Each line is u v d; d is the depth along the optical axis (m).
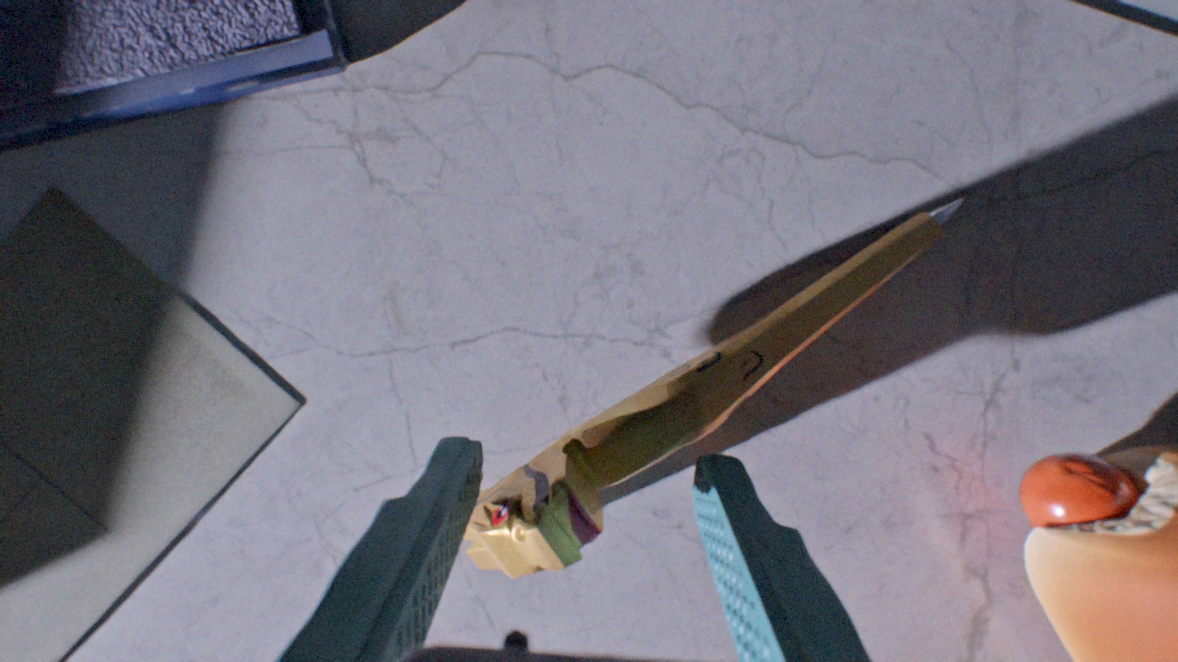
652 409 0.153
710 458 0.151
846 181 0.168
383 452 0.177
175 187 0.166
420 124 0.164
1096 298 0.174
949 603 0.187
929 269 0.172
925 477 0.181
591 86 0.164
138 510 0.177
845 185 0.169
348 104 0.163
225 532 0.180
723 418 0.154
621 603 0.185
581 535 0.139
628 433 0.154
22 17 0.148
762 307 0.173
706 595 0.185
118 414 0.173
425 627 0.105
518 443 0.177
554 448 0.163
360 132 0.165
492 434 0.177
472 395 0.175
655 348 0.174
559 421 0.177
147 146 0.164
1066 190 0.170
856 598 0.186
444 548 0.119
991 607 0.187
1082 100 0.166
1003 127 0.167
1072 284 0.173
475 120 0.165
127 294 0.169
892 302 0.173
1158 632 0.131
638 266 0.171
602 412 0.168
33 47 0.149
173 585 0.182
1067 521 0.153
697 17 0.162
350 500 0.179
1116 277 0.173
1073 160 0.169
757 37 0.163
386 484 0.179
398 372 0.174
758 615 0.099
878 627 0.187
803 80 0.164
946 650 0.189
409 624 0.094
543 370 0.174
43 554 0.178
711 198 0.168
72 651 0.184
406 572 0.101
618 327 0.173
